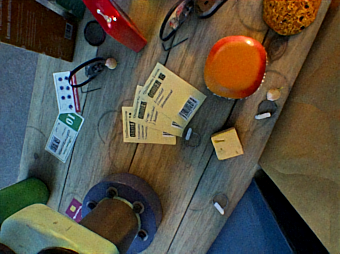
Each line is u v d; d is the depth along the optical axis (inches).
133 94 14.57
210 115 13.61
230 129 12.60
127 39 11.12
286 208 11.15
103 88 15.02
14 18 10.31
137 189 14.04
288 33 11.49
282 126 11.33
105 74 14.78
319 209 6.24
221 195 14.50
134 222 13.58
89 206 14.69
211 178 14.43
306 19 11.09
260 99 12.71
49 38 12.68
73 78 15.40
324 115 7.68
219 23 12.43
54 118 16.53
